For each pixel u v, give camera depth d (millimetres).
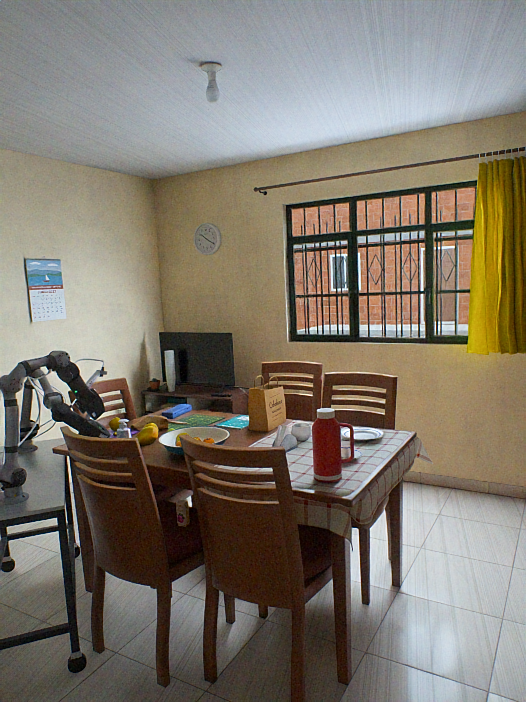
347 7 1818
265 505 1698
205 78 2385
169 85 2447
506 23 1994
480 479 3556
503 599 2394
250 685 1958
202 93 2570
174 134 3240
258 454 1626
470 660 2029
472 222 3400
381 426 2711
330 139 3540
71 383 2212
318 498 1810
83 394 2249
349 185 3713
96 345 4082
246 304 4280
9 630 2348
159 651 1961
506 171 3087
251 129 3219
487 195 3181
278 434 2270
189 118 2944
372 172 3520
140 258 4472
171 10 1781
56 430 3785
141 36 1955
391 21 1934
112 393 4240
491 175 3139
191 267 4503
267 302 4181
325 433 1868
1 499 1987
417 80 2538
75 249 3884
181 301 4610
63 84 2372
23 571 2839
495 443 3474
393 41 2101
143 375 4544
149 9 1767
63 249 3792
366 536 2345
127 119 2907
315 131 3330
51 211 3695
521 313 3152
